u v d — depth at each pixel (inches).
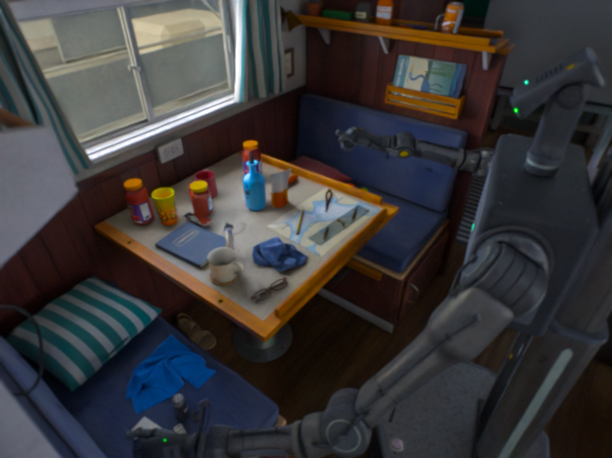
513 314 27.17
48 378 53.13
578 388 71.72
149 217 61.72
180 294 84.65
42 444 16.57
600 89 98.83
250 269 53.98
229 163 77.70
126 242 58.82
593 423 66.77
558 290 31.06
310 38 85.81
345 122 85.83
